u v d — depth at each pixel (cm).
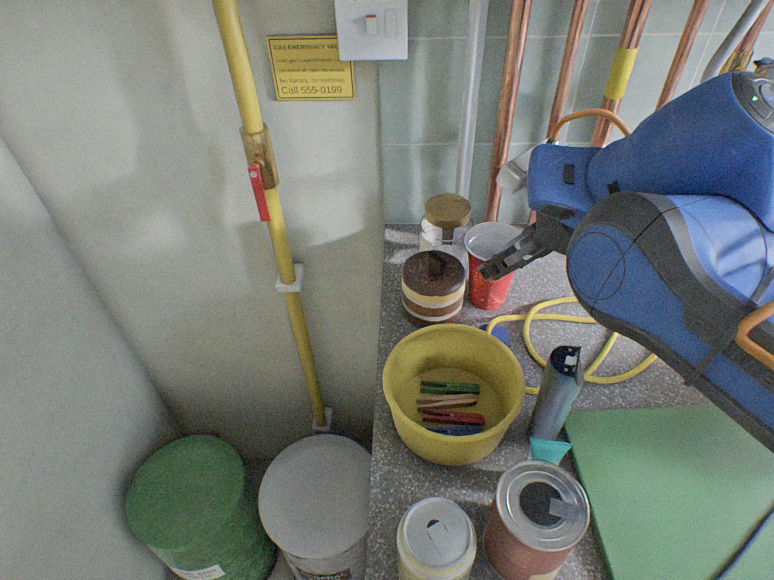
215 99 73.3
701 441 57.0
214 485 106.1
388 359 57.9
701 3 55.8
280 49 67.5
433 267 67.0
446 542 40.9
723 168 37.6
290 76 70.1
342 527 99.9
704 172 38.5
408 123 74.1
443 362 65.3
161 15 65.5
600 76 68.4
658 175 40.9
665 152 39.8
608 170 45.3
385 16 60.7
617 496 53.1
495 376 62.1
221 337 112.5
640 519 51.4
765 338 28.7
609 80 62.6
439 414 60.7
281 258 86.8
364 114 74.2
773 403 28.7
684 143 38.5
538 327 70.7
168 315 107.8
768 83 36.9
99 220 90.0
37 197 86.6
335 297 102.1
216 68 70.2
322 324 108.2
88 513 100.8
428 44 66.2
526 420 60.8
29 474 85.1
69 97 73.9
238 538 110.7
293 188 83.8
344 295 101.6
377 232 89.8
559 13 63.0
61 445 92.9
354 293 101.1
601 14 63.0
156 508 103.1
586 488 53.8
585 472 55.0
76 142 79.1
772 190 36.2
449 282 66.6
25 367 84.1
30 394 85.2
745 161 36.4
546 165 47.9
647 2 55.6
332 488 104.8
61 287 92.7
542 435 56.1
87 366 100.3
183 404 133.1
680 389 63.2
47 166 82.4
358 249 92.8
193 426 141.2
